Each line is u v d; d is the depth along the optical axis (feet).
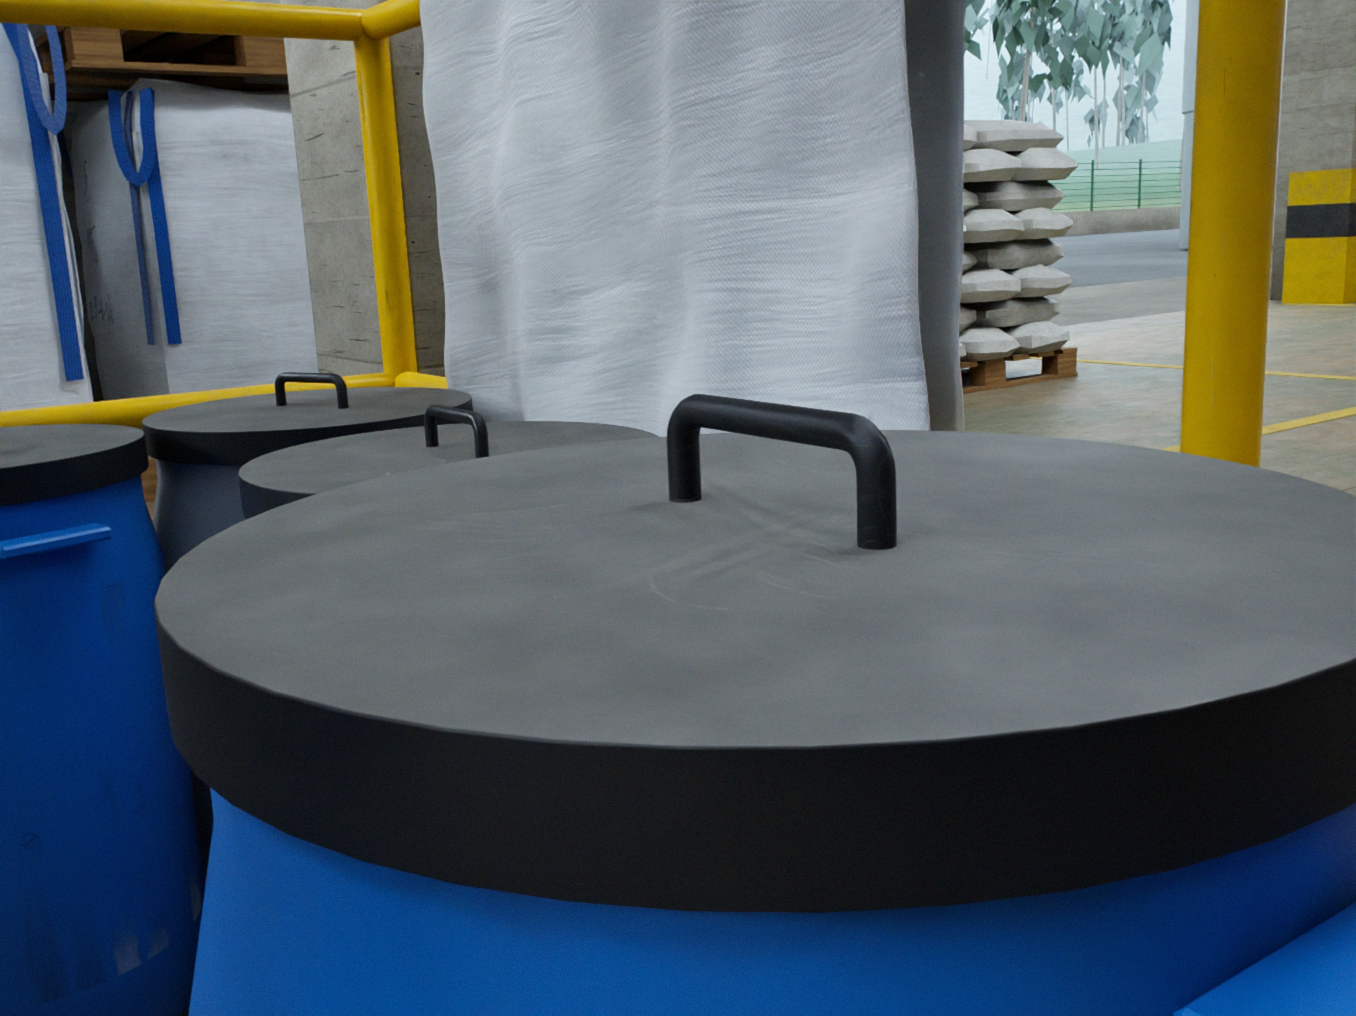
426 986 0.976
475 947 0.948
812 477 1.674
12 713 4.017
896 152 3.319
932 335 3.525
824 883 0.838
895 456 1.795
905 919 0.880
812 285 3.666
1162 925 0.924
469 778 0.878
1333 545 1.236
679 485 1.553
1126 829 0.860
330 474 3.549
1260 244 2.641
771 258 3.758
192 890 4.658
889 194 3.344
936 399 3.556
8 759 4.033
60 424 4.831
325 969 1.040
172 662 1.122
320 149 6.787
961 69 3.358
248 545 1.436
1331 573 1.145
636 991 0.908
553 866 0.868
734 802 0.832
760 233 3.763
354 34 5.837
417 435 4.182
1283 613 1.040
